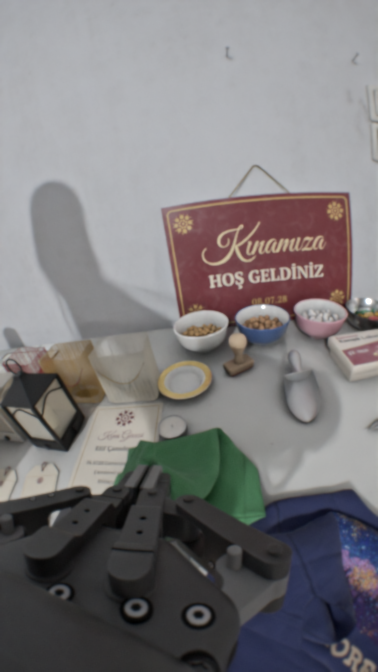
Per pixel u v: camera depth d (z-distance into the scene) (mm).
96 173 400
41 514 74
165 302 552
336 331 373
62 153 374
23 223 456
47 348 577
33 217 449
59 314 587
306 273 444
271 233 423
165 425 295
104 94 310
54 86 291
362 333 344
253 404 314
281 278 454
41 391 262
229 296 480
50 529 53
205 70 281
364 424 241
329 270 435
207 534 72
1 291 557
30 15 181
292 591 109
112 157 382
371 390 281
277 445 252
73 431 308
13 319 606
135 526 65
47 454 286
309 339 416
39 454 287
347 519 150
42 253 497
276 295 469
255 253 441
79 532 58
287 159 364
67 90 299
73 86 295
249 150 363
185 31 234
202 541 84
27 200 426
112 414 341
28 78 272
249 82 288
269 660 76
